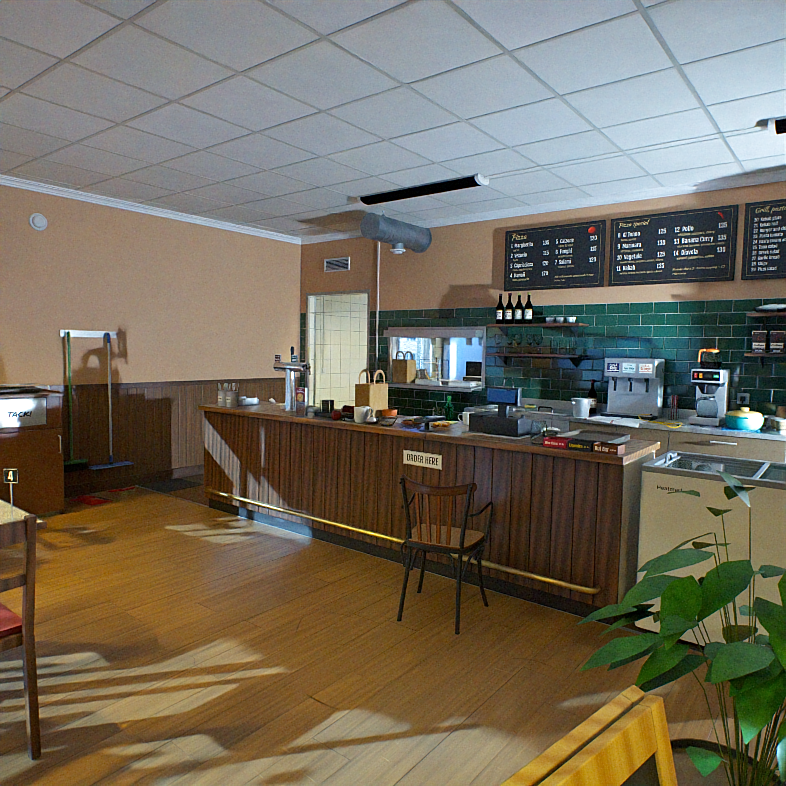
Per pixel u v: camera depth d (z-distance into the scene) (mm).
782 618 1340
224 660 2763
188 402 6582
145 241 6090
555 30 2602
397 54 2839
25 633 2065
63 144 4215
